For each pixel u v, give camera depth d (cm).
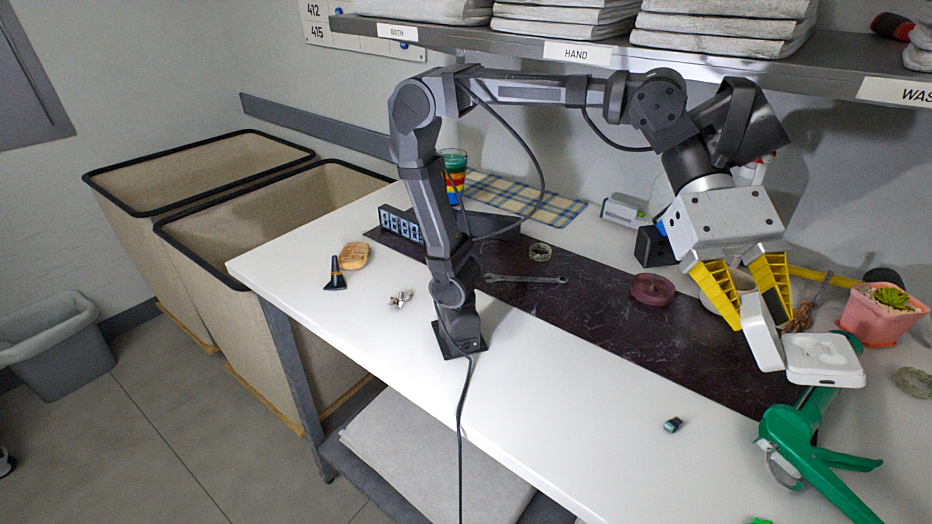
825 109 81.6
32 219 164.2
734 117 40.9
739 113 40.8
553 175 124.0
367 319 79.7
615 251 98.6
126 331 203.6
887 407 64.3
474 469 120.2
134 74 173.9
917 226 81.1
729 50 54.6
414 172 59.0
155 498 141.0
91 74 163.5
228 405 170.4
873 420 62.5
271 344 122.9
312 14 152.9
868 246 87.0
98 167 174.9
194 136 199.4
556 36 66.8
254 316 115.8
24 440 157.8
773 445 55.2
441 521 110.7
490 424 61.8
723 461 57.3
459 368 70.2
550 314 80.6
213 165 203.2
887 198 81.9
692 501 53.1
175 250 130.3
